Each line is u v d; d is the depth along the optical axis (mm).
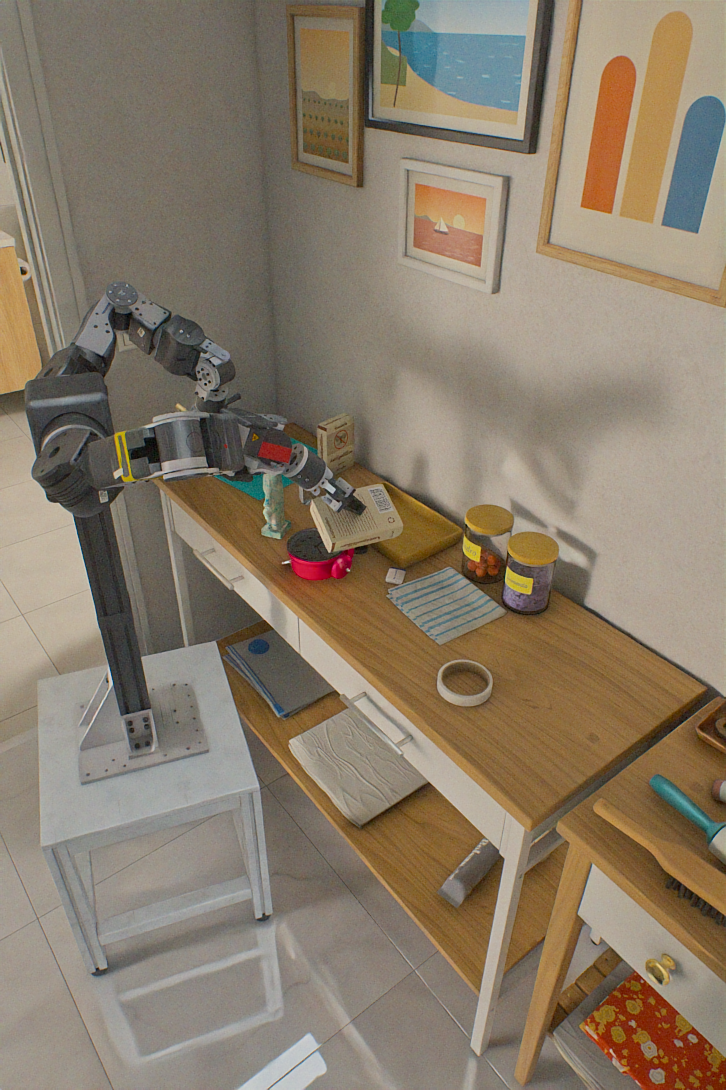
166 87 1630
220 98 1708
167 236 1775
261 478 1853
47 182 1564
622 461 1297
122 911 1805
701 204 1036
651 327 1170
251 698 2064
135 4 1527
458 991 1664
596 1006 1397
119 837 1475
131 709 1567
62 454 1080
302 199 1760
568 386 1334
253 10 1666
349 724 1962
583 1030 1361
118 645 1471
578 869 1111
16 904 1817
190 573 2267
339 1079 1526
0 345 3702
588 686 1299
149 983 1673
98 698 1592
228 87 1707
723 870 1024
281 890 1851
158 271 1799
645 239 1117
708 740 1187
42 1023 1606
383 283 1634
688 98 1003
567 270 1255
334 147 1594
